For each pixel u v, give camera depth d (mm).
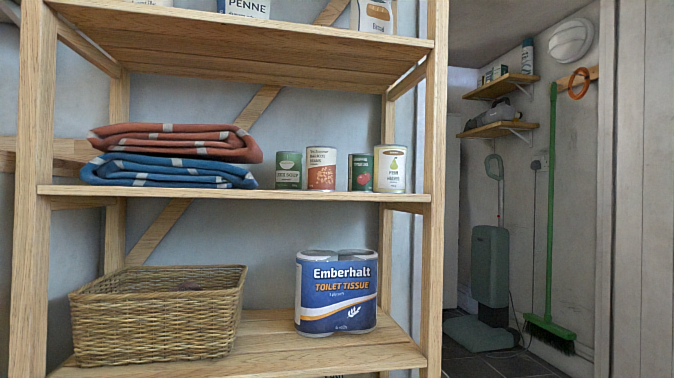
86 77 920
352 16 843
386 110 1026
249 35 679
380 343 783
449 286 2323
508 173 2000
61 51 909
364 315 826
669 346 1077
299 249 1036
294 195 654
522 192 1883
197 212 976
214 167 687
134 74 945
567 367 1548
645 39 1180
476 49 2004
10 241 606
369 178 911
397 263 1100
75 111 915
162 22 635
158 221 935
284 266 1026
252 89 1010
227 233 993
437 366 713
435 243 714
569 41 1515
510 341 1793
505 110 1757
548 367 1609
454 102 2627
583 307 1498
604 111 1376
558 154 1651
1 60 881
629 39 1239
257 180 1011
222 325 684
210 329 680
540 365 1628
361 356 715
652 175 1144
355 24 833
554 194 1669
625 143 1245
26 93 564
